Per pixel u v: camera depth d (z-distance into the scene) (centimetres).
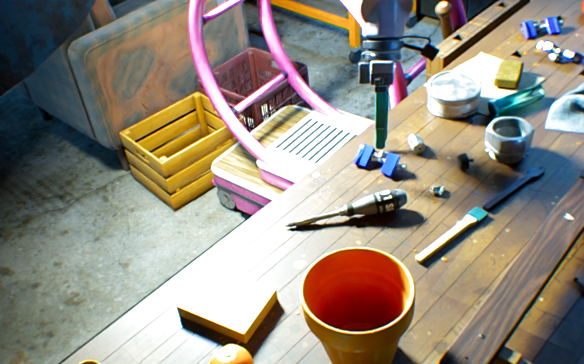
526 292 88.0
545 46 141.8
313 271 85.6
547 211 106.5
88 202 264.1
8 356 208.4
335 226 109.4
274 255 105.9
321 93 307.0
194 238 240.7
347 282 89.2
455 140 123.7
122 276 229.9
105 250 241.2
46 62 260.6
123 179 273.2
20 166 289.1
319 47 341.5
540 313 91.3
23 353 208.7
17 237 252.5
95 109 251.1
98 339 96.7
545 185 111.3
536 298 88.3
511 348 87.6
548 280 90.2
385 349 81.2
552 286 94.7
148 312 99.6
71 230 252.0
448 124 127.8
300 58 334.9
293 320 95.3
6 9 10.5
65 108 272.7
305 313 80.6
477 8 340.5
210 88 222.4
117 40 243.8
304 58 334.4
